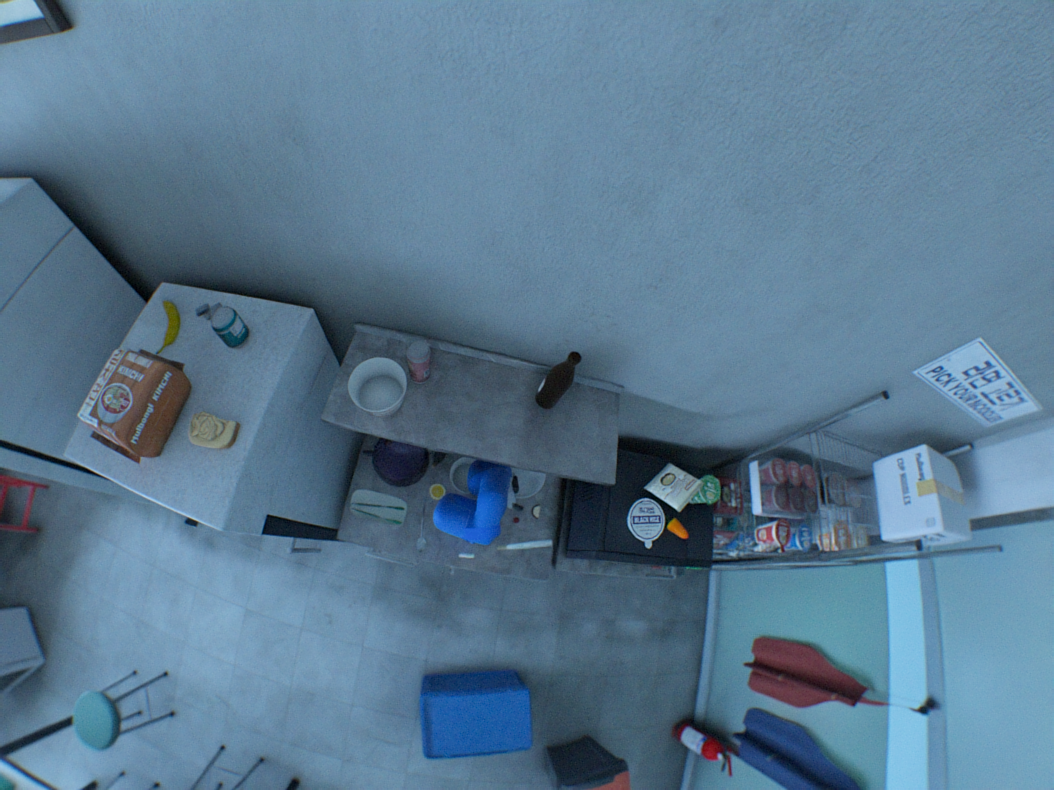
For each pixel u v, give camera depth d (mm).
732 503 1370
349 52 303
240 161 451
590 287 657
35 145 335
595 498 1182
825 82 228
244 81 322
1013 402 520
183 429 599
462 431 860
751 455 1133
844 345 599
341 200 537
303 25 265
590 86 325
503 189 491
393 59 315
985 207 239
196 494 558
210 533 1760
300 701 1488
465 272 677
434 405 874
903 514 706
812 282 492
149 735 1112
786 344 658
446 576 1991
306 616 1717
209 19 235
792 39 205
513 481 1132
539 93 345
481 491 876
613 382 965
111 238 617
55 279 491
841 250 414
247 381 675
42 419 519
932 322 446
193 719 1249
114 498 1637
